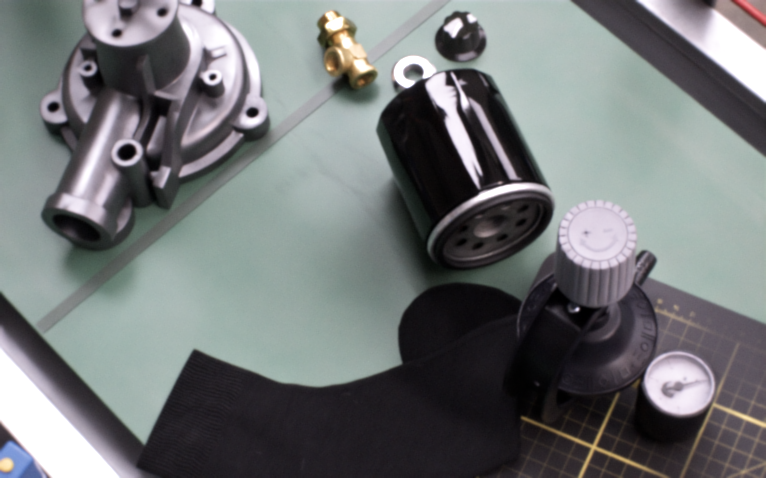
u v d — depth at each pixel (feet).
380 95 3.506
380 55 3.549
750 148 3.413
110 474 3.108
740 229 3.330
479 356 3.160
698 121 3.447
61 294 3.326
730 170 3.392
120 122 3.312
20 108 3.530
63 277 3.343
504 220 3.227
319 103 3.501
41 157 3.472
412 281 3.308
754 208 3.350
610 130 3.446
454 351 3.191
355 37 3.574
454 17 3.515
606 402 3.165
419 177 3.177
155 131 3.373
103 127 3.305
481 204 3.107
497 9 3.593
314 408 3.184
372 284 3.309
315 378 3.223
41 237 3.386
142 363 3.251
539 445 3.131
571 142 3.436
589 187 3.387
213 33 3.473
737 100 3.493
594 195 3.378
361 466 3.130
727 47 3.480
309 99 3.506
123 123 3.313
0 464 2.816
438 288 3.289
